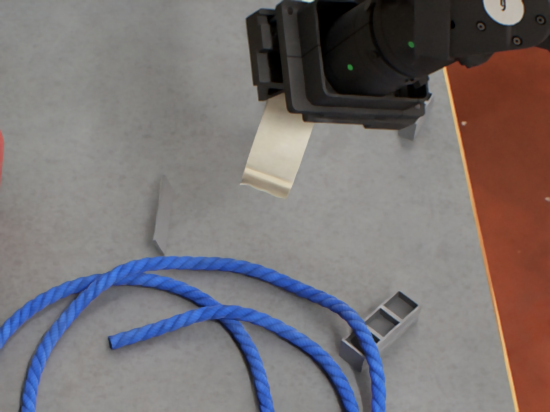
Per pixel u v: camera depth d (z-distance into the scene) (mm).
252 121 1185
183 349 1057
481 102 2437
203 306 1072
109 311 1075
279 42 864
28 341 1059
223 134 1176
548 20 712
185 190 1142
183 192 1141
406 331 1069
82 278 1079
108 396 1034
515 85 2460
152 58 1223
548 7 707
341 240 1117
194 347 1058
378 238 1118
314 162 1161
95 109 1189
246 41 1236
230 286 1090
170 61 1222
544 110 2429
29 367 1037
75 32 1239
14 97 1195
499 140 2389
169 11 1255
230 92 1203
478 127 2405
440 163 1162
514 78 2470
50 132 1174
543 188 2333
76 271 1096
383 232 1122
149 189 1142
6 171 1150
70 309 1061
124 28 1243
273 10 878
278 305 1081
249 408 1030
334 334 1067
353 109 880
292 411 1029
